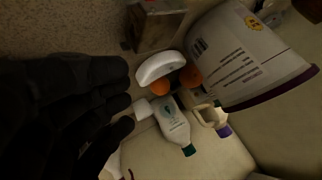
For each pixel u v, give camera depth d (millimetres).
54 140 68
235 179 616
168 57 207
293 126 466
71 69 55
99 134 119
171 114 533
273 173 612
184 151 507
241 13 169
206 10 177
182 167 583
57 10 90
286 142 507
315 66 145
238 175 627
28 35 94
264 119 546
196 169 593
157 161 569
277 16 328
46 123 63
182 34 202
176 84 446
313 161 456
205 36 182
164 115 528
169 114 532
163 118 526
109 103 117
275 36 161
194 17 178
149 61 207
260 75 149
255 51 153
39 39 101
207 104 559
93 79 66
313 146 439
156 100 543
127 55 178
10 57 99
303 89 403
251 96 155
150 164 558
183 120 531
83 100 82
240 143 698
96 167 101
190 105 565
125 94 126
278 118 498
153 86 288
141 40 118
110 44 144
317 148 432
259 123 572
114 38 139
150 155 573
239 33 162
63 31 105
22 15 83
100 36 127
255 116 575
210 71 191
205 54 188
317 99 385
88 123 99
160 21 108
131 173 458
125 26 132
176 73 379
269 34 160
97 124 105
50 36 103
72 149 88
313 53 356
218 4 176
